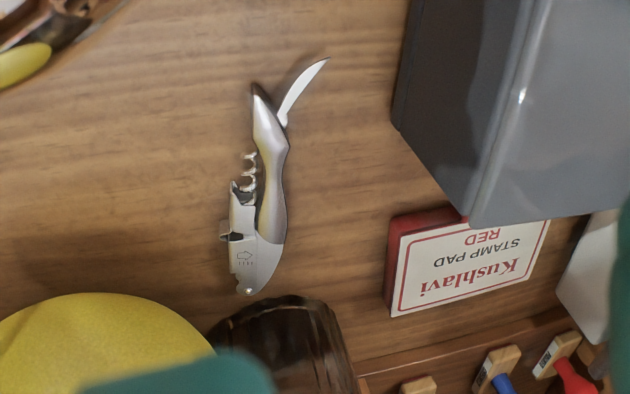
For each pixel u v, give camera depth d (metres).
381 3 0.188
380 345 0.342
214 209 0.232
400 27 0.197
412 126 0.195
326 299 0.293
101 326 0.178
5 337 0.171
